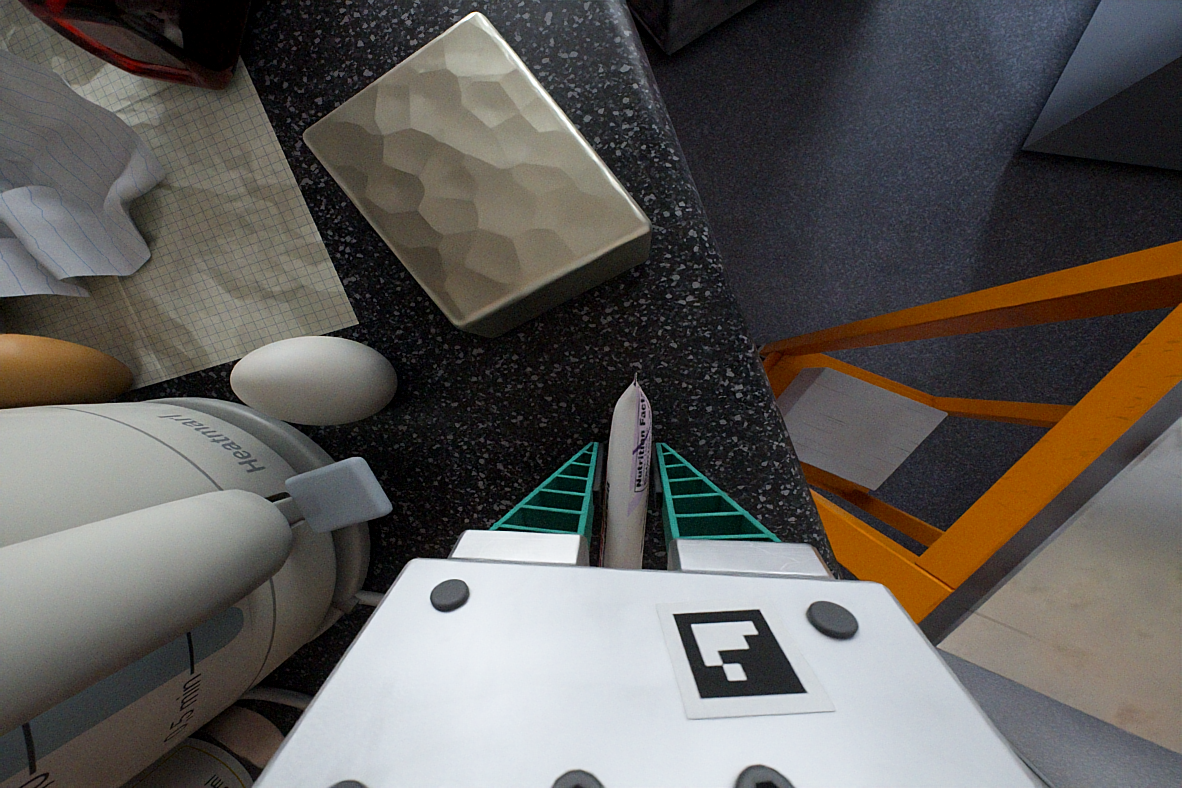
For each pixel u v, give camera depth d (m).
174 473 0.122
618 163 0.146
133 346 0.188
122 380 0.177
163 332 0.185
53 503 0.098
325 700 0.051
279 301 0.174
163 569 0.068
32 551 0.060
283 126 0.163
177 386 0.188
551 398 0.161
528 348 0.160
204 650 0.111
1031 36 0.863
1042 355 0.937
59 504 0.098
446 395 0.168
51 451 0.108
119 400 0.194
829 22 0.915
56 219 0.171
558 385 0.160
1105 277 0.258
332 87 0.158
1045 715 0.678
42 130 0.177
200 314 0.180
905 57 0.902
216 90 0.165
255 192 0.169
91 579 0.061
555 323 0.157
